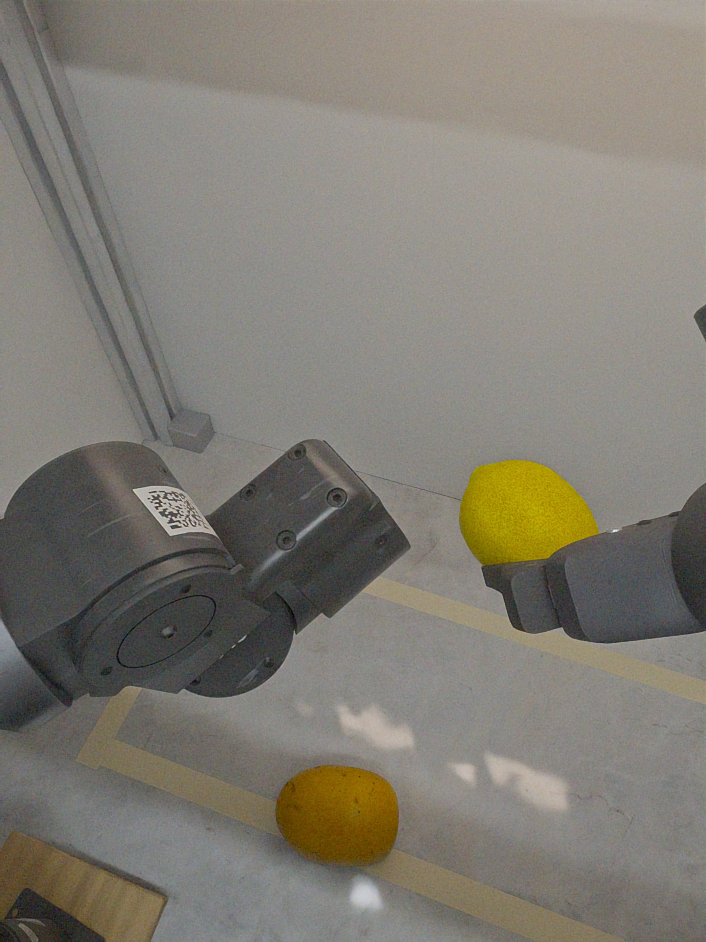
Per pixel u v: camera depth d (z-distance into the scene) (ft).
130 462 0.622
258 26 1.247
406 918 1.552
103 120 1.539
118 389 2.227
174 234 1.753
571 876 1.605
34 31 1.365
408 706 1.860
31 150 1.531
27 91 1.395
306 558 0.737
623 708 1.857
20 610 0.524
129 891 1.549
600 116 1.170
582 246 1.380
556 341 1.603
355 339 1.838
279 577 0.726
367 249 1.575
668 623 0.676
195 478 2.370
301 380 2.071
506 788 1.727
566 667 1.931
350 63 1.243
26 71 1.367
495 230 1.419
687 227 1.274
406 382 1.909
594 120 1.178
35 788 1.729
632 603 0.688
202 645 0.658
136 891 1.549
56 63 1.438
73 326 1.914
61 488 0.584
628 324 1.495
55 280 1.790
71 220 1.663
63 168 1.540
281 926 1.543
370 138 1.348
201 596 0.584
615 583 0.695
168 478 0.646
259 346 2.007
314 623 2.018
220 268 1.796
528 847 1.643
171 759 1.772
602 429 1.791
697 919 1.552
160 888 1.590
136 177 1.641
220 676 0.807
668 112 1.129
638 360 1.566
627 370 1.601
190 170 1.568
